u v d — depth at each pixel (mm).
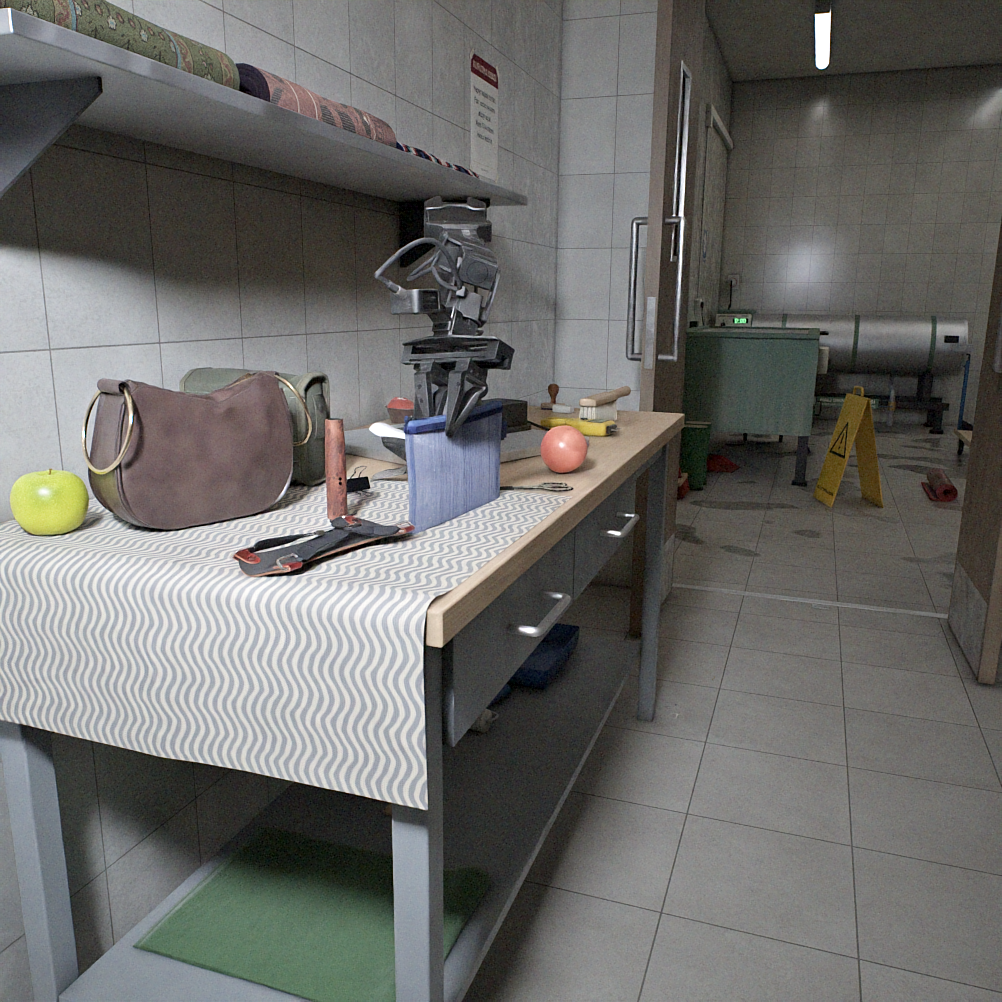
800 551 3851
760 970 1433
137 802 1329
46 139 904
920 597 3264
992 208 7409
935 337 7252
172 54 1025
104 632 890
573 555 1284
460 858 1391
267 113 1064
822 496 4806
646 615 2217
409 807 861
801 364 5082
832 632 2908
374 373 1928
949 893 1625
